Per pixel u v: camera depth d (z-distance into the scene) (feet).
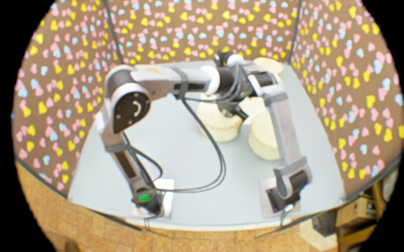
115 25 2.784
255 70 1.529
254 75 1.498
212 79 1.080
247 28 2.958
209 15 2.784
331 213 3.939
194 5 2.624
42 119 1.373
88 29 2.077
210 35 3.109
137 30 2.944
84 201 1.694
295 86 2.977
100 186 1.855
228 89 1.191
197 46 3.298
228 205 1.732
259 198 1.757
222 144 2.237
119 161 1.034
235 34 3.075
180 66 3.471
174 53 3.412
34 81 1.172
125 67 0.880
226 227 3.209
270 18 2.743
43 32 1.114
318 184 1.774
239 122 2.083
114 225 3.780
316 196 1.680
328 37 1.862
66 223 3.514
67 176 1.784
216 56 2.130
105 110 0.863
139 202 1.390
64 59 1.679
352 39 1.349
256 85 1.424
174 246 3.527
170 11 2.697
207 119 2.083
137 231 3.740
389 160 0.917
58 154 1.655
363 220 2.425
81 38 1.959
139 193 1.274
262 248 3.387
